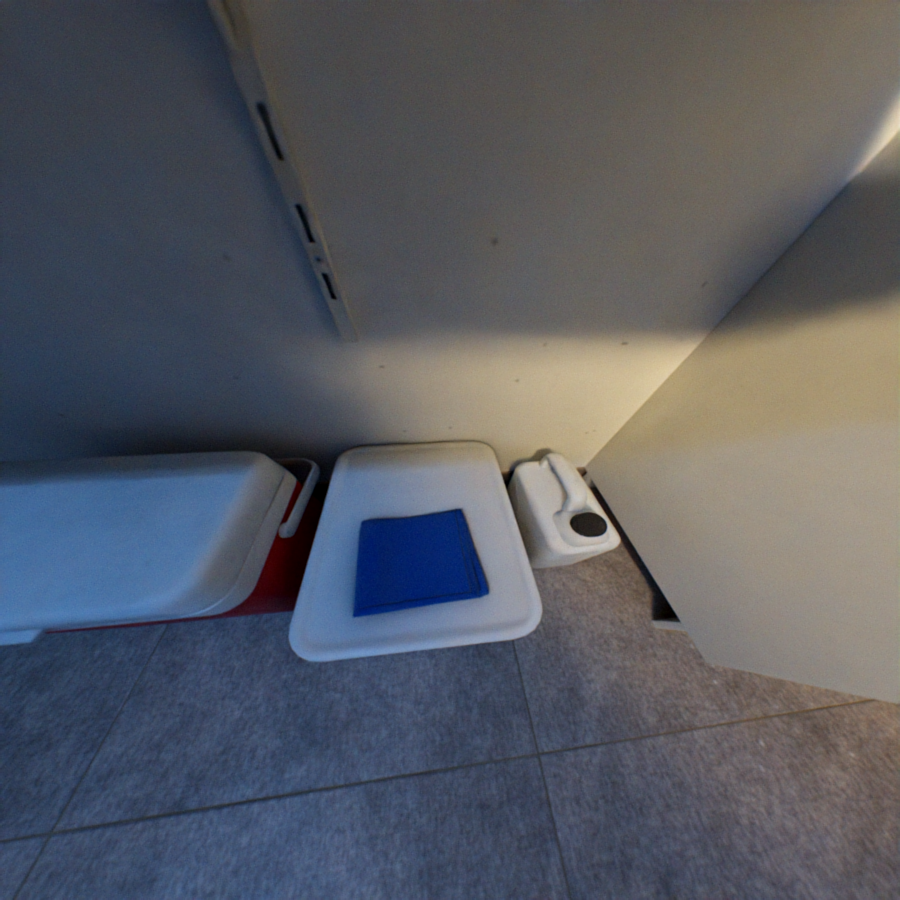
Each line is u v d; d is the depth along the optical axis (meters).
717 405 0.351
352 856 0.317
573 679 0.440
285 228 0.220
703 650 0.405
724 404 0.342
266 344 0.309
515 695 0.423
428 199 0.213
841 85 0.182
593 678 0.442
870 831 0.341
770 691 0.437
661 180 0.216
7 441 0.410
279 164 0.183
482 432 0.508
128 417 0.390
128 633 0.465
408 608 0.299
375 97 0.169
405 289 0.271
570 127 0.187
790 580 0.293
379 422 0.453
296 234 0.224
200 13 0.141
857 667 0.250
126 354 0.304
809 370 0.263
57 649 0.447
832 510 0.257
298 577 0.411
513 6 0.147
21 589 0.234
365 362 0.344
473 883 0.307
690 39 0.161
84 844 0.317
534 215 0.228
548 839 0.330
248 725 0.391
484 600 0.317
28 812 0.332
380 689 0.424
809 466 0.269
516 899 0.301
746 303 0.309
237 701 0.409
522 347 0.346
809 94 0.184
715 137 0.198
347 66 0.158
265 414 0.411
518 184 0.210
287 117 0.172
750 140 0.201
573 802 0.350
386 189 0.206
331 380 0.364
